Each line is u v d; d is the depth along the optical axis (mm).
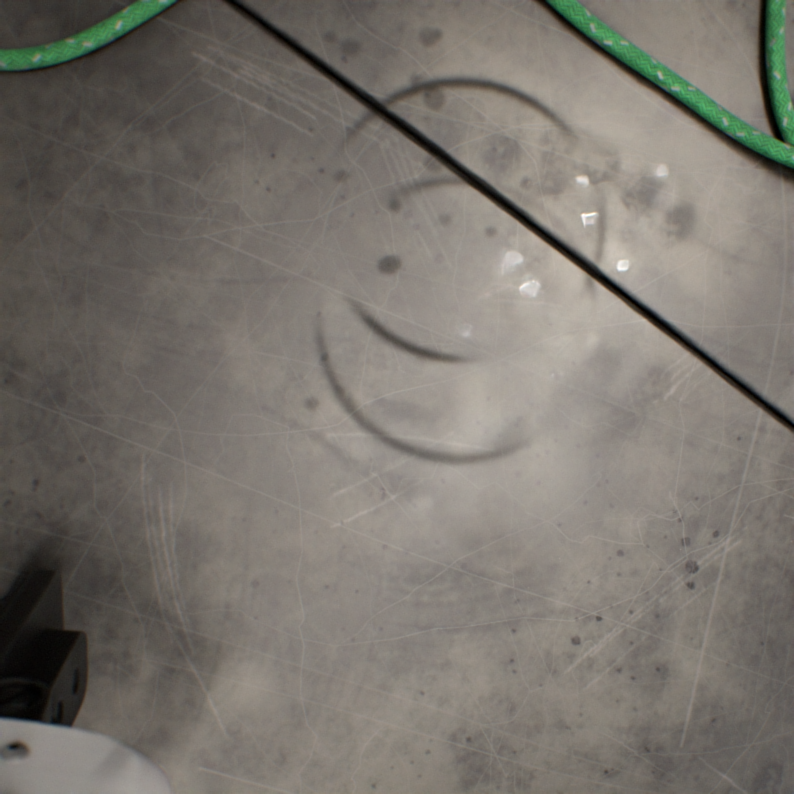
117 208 273
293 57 278
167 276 276
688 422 302
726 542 306
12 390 271
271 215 280
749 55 299
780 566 309
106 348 275
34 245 270
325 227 282
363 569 290
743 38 298
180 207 276
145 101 272
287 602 287
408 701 294
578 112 292
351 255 284
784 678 312
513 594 297
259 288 281
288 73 278
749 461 306
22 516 274
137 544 279
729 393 304
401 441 289
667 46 294
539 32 288
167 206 275
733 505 306
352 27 280
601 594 301
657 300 298
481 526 294
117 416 276
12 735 163
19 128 267
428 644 294
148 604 281
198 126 275
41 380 273
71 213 271
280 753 289
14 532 274
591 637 301
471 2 285
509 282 291
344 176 282
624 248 296
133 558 279
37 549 275
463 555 294
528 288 292
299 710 289
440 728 296
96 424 276
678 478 303
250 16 277
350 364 286
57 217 271
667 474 302
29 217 269
